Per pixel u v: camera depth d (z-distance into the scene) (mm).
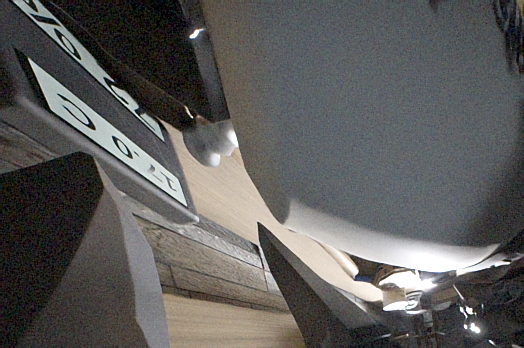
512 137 63
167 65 111
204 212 281
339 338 63
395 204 56
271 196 52
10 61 137
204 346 238
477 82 51
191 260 277
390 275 442
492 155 62
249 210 277
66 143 149
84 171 53
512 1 54
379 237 65
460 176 60
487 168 63
